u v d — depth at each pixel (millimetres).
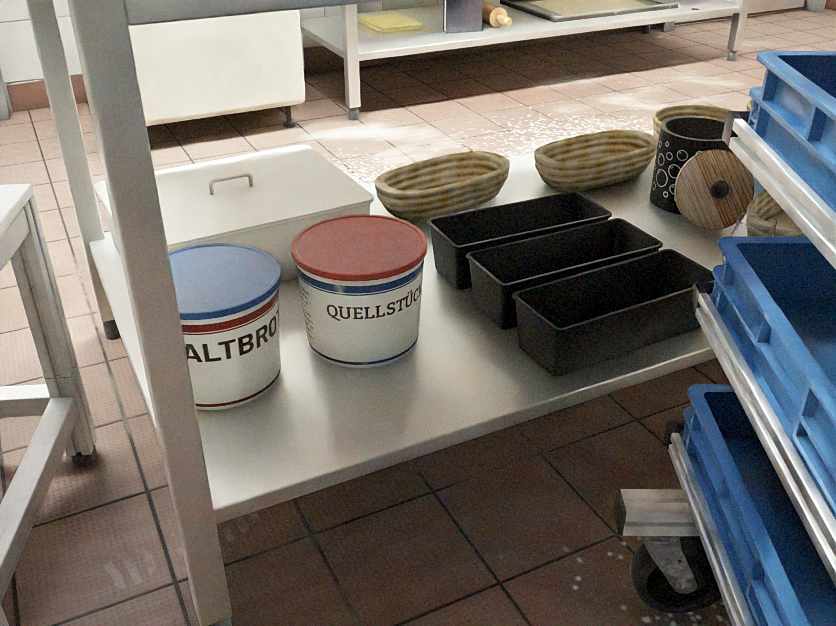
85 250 1562
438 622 1093
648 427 1437
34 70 2899
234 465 1028
